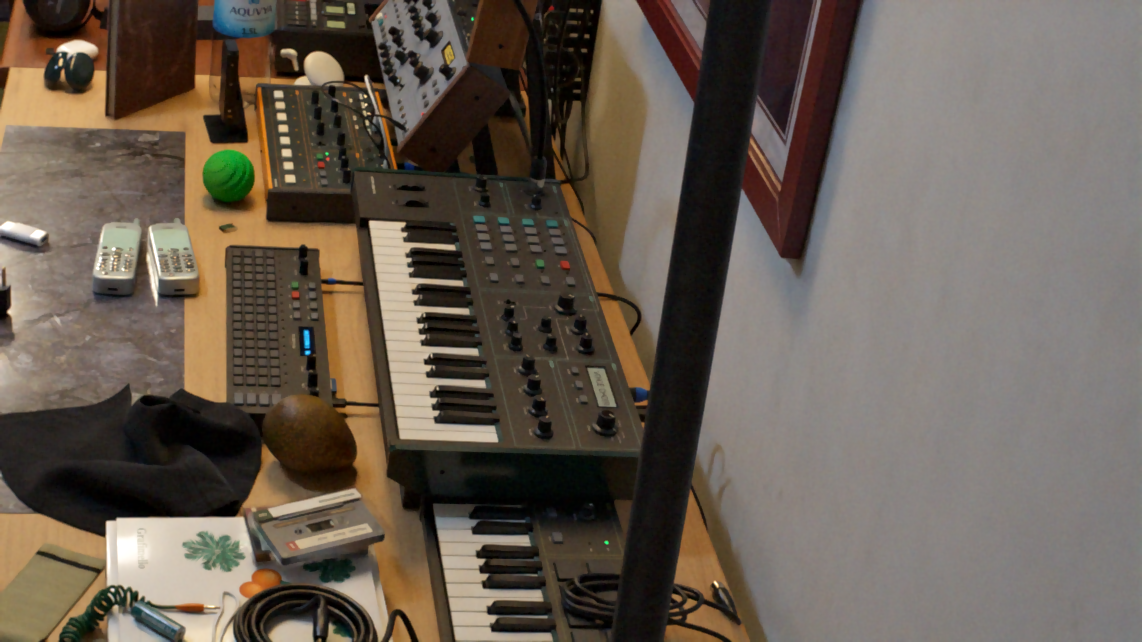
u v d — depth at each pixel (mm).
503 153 2463
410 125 2206
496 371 1802
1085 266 1172
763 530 1780
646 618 536
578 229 2303
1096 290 1157
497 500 1716
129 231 2085
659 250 2173
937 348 1397
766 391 1784
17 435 1745
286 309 1980
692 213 485
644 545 526
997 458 1290
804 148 1634
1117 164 1134
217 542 1611
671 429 510
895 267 1481
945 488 1374
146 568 1565
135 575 1554
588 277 1997
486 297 1924
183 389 1850
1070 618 1175
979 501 1316
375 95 2470
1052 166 1220
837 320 1604
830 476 1610
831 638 1593
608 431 1734
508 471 1692
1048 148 1226
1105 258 1147
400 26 2425
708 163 478
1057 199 1212
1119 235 1130
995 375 1297
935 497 1391
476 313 1893
